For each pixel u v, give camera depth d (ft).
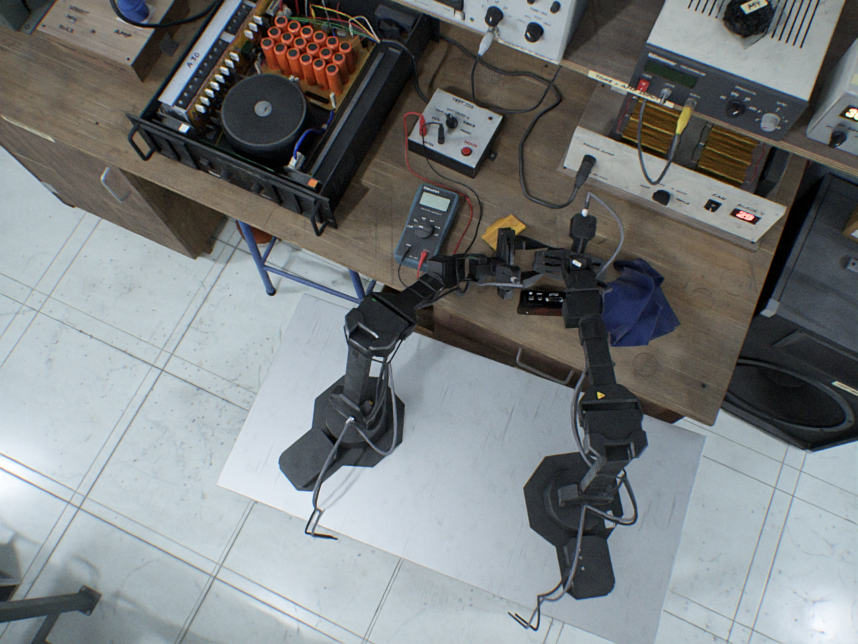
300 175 5.158
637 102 5.307
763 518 7.466
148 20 5.738
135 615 7.192
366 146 5.558
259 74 5.453
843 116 3.669
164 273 8.314
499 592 4.894
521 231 5.454
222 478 5.131
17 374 7.950
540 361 5.839
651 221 5.477
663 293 5.298
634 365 5.131
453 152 5.461
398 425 5.214
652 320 5.181
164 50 5.945
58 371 7.959
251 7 5.603
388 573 7.305
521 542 4.993
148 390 7.891
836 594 7.242
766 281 5.879
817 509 7.493
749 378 7.181
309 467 4.978
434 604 7.215
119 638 7.129
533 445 5.198
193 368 7.966
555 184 5.576
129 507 7.511
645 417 5.259
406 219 5.487
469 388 5.328
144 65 5.791
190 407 7.833
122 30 5.709
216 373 7.949
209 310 8.174
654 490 5.100
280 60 5.633
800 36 3.726
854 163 3.915
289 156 5.446
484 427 5.238
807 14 3.767
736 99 3.756
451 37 5.997
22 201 8.598
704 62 3.679
